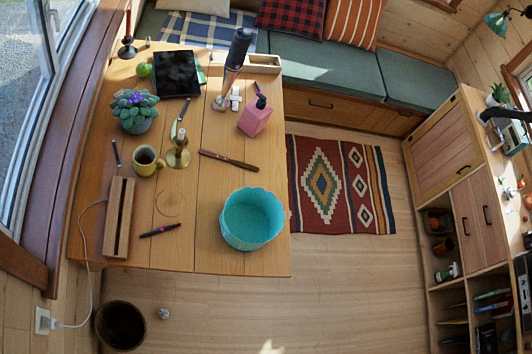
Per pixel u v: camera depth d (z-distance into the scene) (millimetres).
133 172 1170
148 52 1413
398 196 2418
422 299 2114
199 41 1885
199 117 1341
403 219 2345
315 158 2344
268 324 1794
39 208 829
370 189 2365
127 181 1113
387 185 2430
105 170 1141
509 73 1983
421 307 2086
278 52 2032
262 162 1334
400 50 2554
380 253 2177
